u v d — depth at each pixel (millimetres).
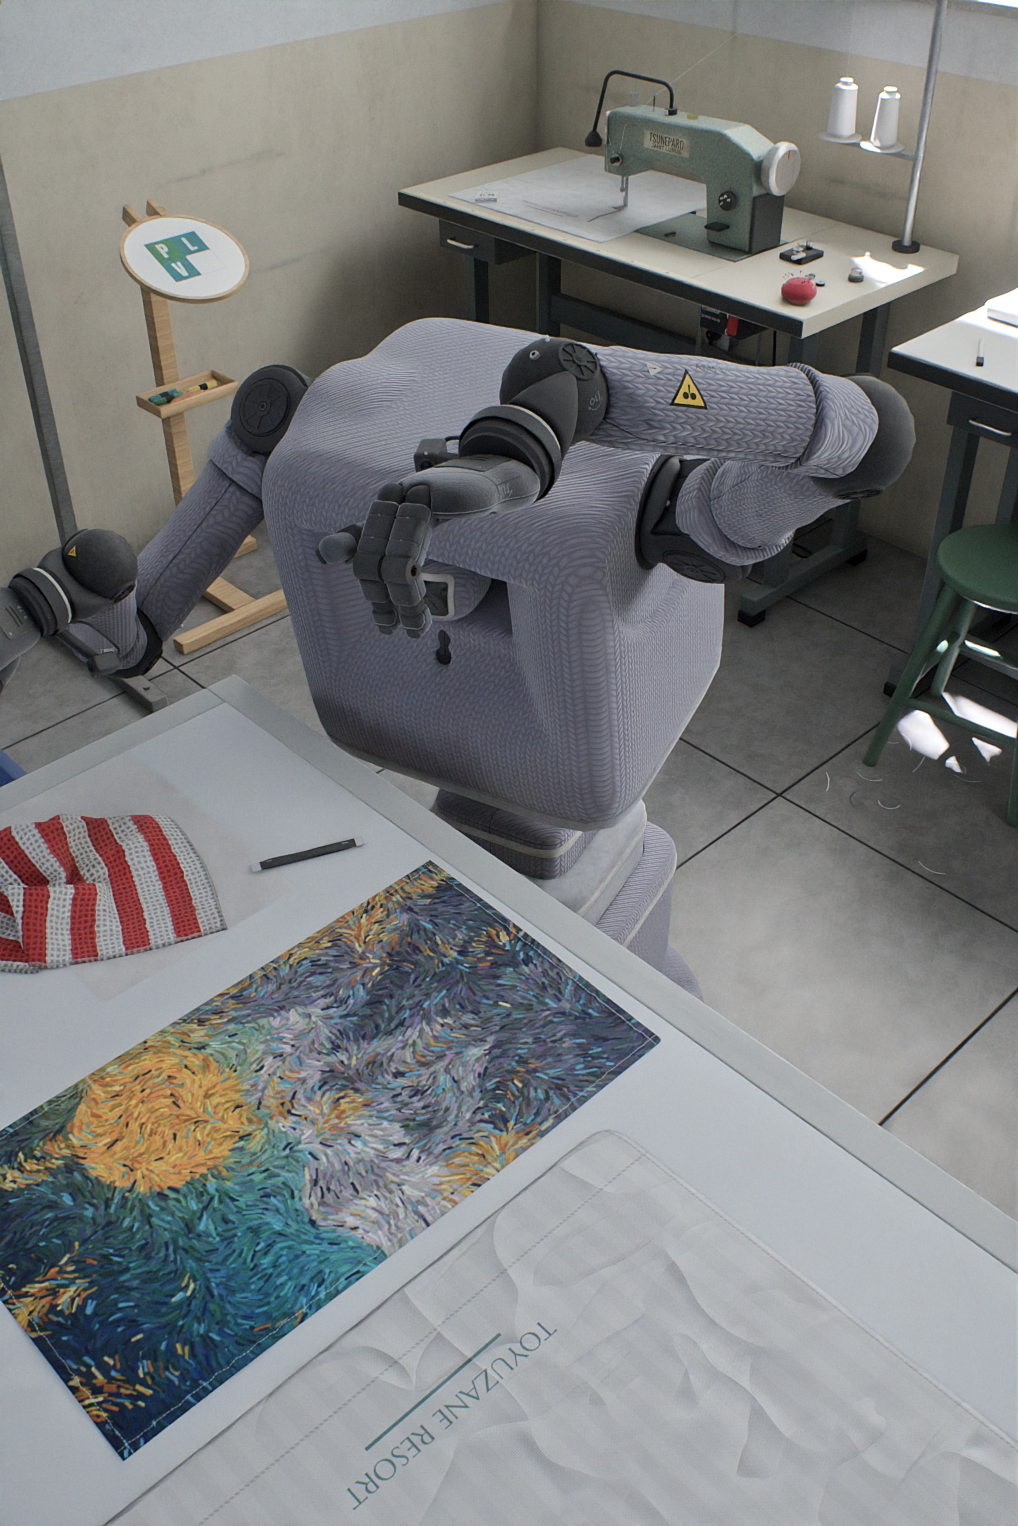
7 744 2937
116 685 3100
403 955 1272
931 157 3018
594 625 1375
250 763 1495
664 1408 935
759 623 3269
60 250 3035
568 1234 1042
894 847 2657
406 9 3360
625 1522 876
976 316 2724
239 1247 1039
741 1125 1123
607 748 1502
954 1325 983
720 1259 1024
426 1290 1008
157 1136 1118
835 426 1007
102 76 2924
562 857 1797
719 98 3346
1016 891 2559
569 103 3690
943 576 2589
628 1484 895
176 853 1371
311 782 1469
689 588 1541
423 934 1293
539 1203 1064
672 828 2707
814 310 2750
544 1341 975
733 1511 881
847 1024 2316
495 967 1259
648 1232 1042
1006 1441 914
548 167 3534
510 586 1419
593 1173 1085
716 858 2638
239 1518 880
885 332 3095
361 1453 913
